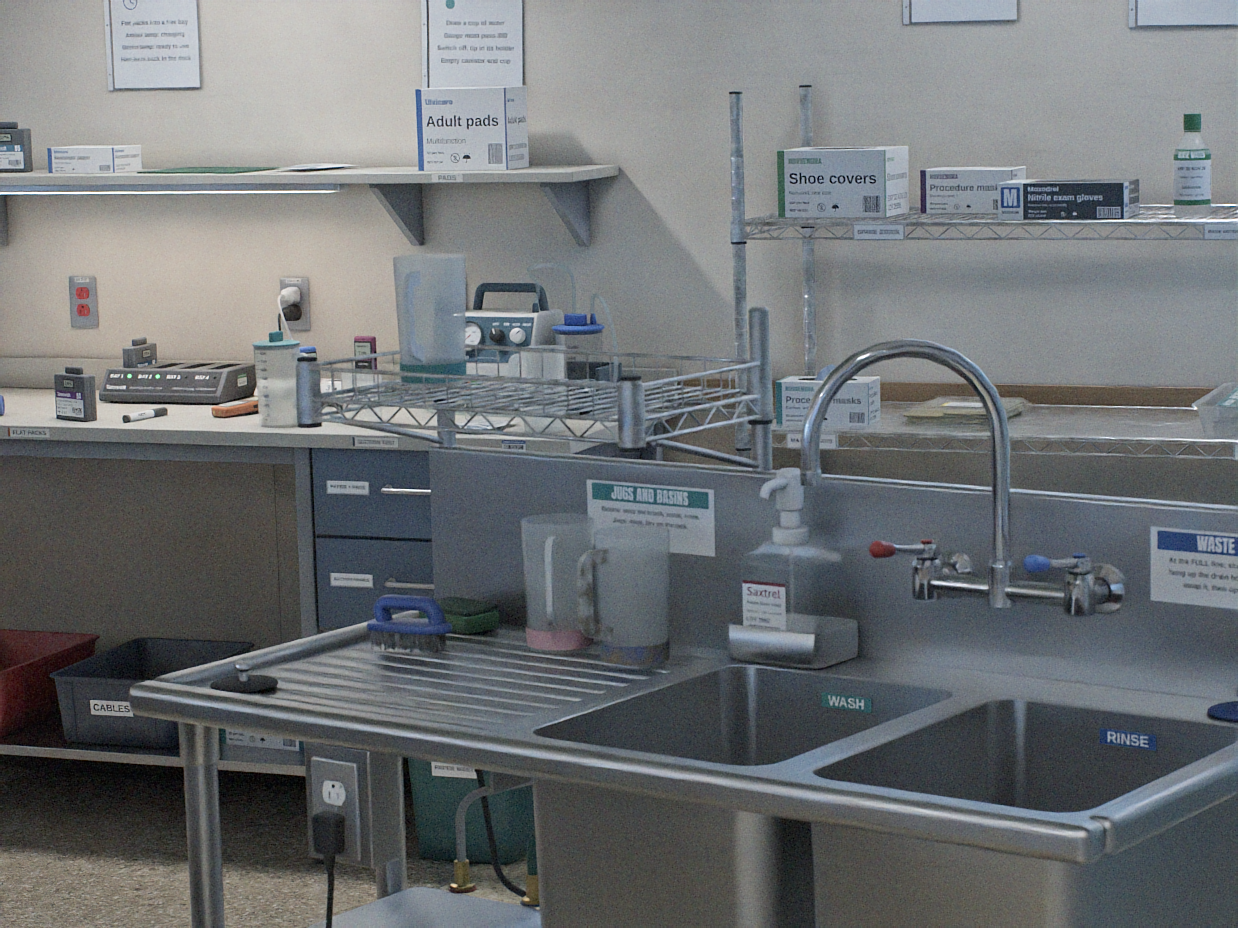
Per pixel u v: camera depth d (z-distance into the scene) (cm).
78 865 631.0
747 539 380.7
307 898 602.3
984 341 617.9
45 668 672.5
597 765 325.2
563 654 385.1
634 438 355.5
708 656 380.1
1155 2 595.2
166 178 652.4
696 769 318.3
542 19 643.3
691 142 635.0
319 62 664.0
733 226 583.5
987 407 348.8
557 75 643.9
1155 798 301.8
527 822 627.8
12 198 697.5
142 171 661.1
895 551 350.8
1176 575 345.6
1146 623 348.8
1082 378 611.5
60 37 686.8
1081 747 343.7
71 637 695.2
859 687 360.7
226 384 660.4
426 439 405.6
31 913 597.5
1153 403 606.3
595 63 640.3
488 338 632.3
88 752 645.9
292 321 674.8
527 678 371.6
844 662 369.6
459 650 389.4
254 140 672.5
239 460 620.5
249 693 365.8
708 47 630.6
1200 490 605.7
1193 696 346.5
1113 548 350.1
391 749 342.8
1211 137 595.3
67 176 661.3
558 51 643.0
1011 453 570.1
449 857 625.8
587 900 334.9
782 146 627.8
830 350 630.2
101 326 693.6
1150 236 602.4
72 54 686.3
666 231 639.8
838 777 321.9
